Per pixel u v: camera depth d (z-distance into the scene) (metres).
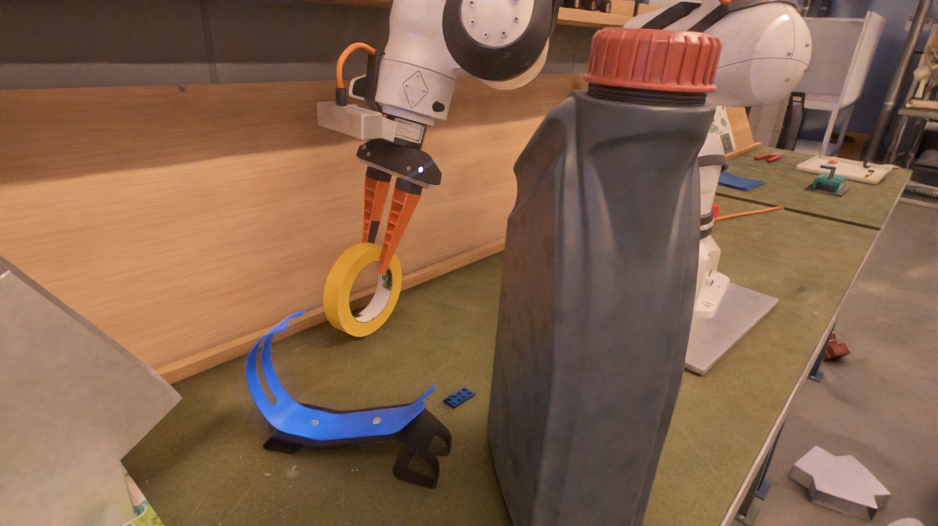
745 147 1.984
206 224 0.624
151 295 0.573
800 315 0.777
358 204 0.776
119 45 0.612
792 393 0.599
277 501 0.427
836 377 2.174
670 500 0.449
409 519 0.418
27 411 0.328
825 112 7.152
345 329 0.624
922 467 1.721
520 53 0.476
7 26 0.537
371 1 0.636
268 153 0.692
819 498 1.576
